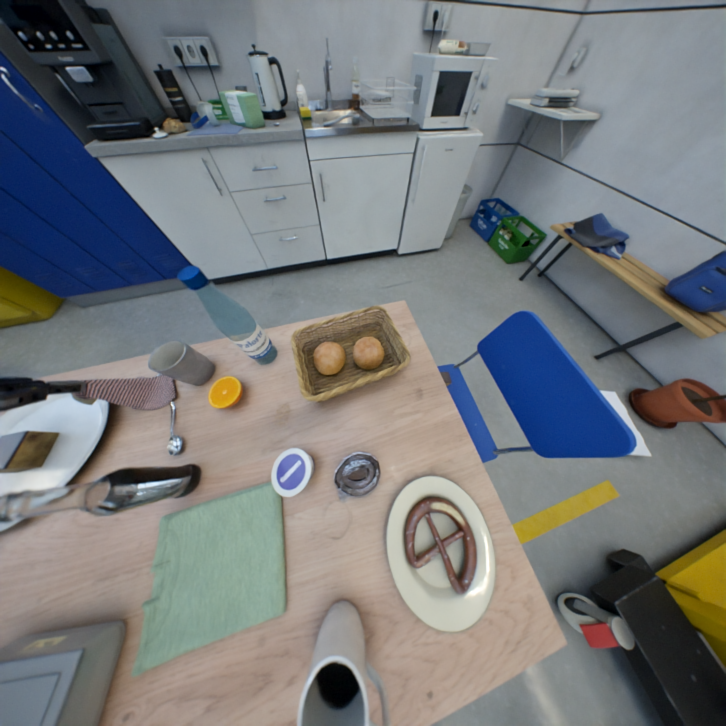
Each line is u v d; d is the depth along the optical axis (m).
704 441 1.073
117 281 1.426
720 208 0.938
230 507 0.317
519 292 1.683
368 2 1.010
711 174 0.942
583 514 0.902
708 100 0.907
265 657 0.245
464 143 1.234
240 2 0.920
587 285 1.521
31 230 1.064
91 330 1.409
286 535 0.308
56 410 0.395
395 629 0.260
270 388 0.434
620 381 1.261
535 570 0.804
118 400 0.372
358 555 0.298
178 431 0.385
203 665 0.240
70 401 0.406
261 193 1.185
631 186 1.198
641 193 1.166
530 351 0.497
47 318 1.459
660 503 0.924
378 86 1.274
